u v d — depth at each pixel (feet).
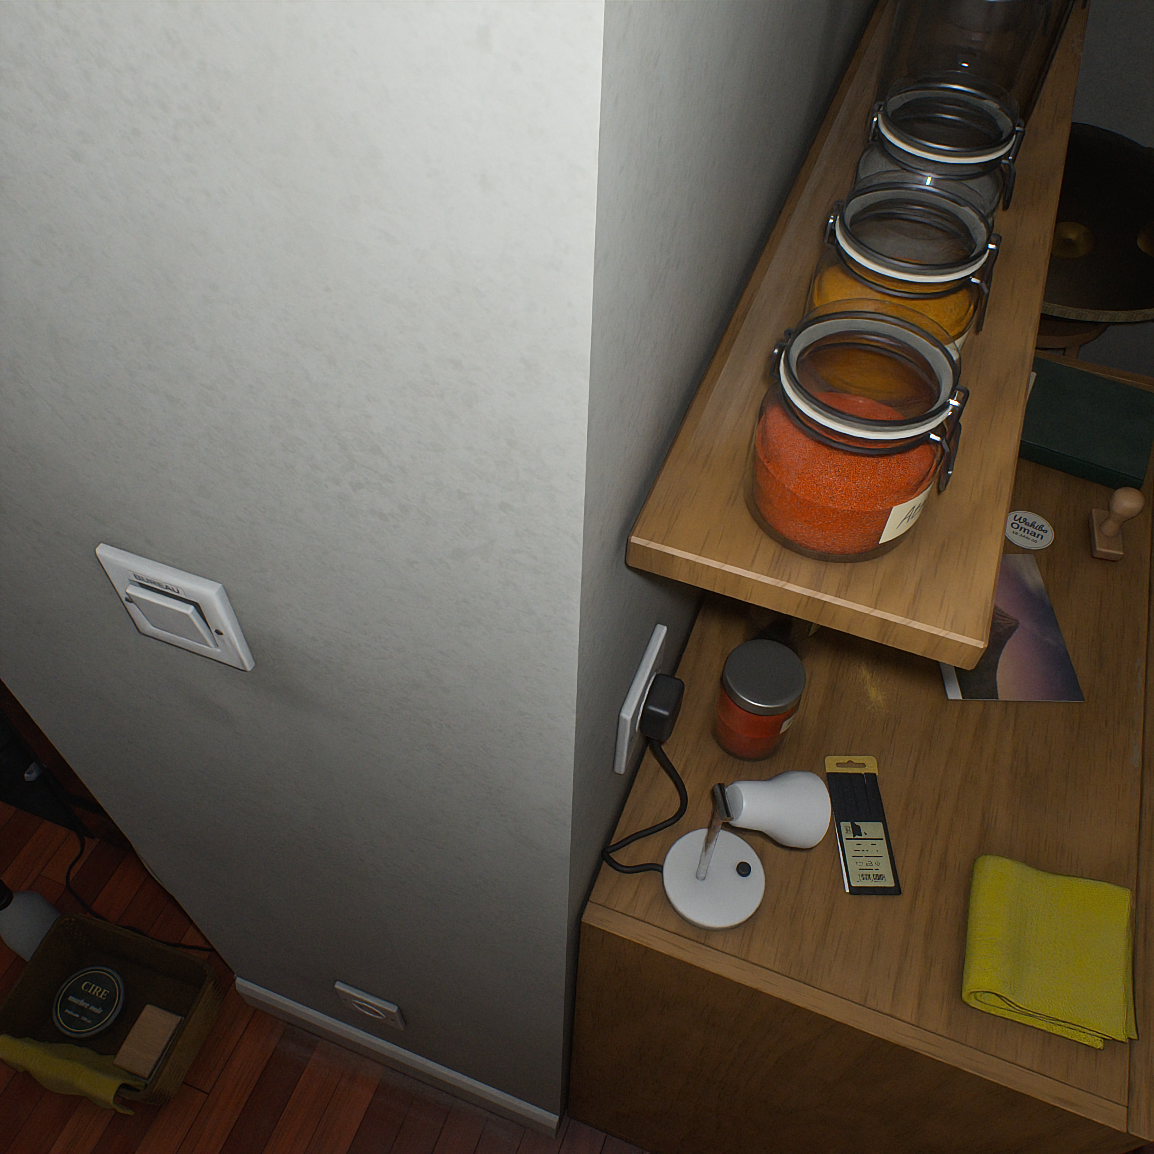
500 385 1.193
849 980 2.578
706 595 3.329
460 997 3.490
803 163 2.272
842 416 1.348
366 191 1.053
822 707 3.074
